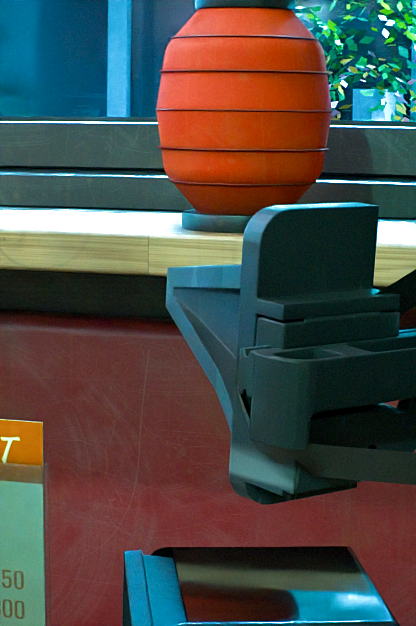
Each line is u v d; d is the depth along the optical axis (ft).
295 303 0.912
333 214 0.947
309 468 0.912
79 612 3.839
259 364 0.885
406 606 3.574
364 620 1.914
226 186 3.229
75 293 3.846
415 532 3.542
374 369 0.902
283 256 0.929
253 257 0.922
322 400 0.881
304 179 3.273
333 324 0.929
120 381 3.714
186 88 3.207
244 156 3.190
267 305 0.916
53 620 3.865
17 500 2.218
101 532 3.787
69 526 3.812
